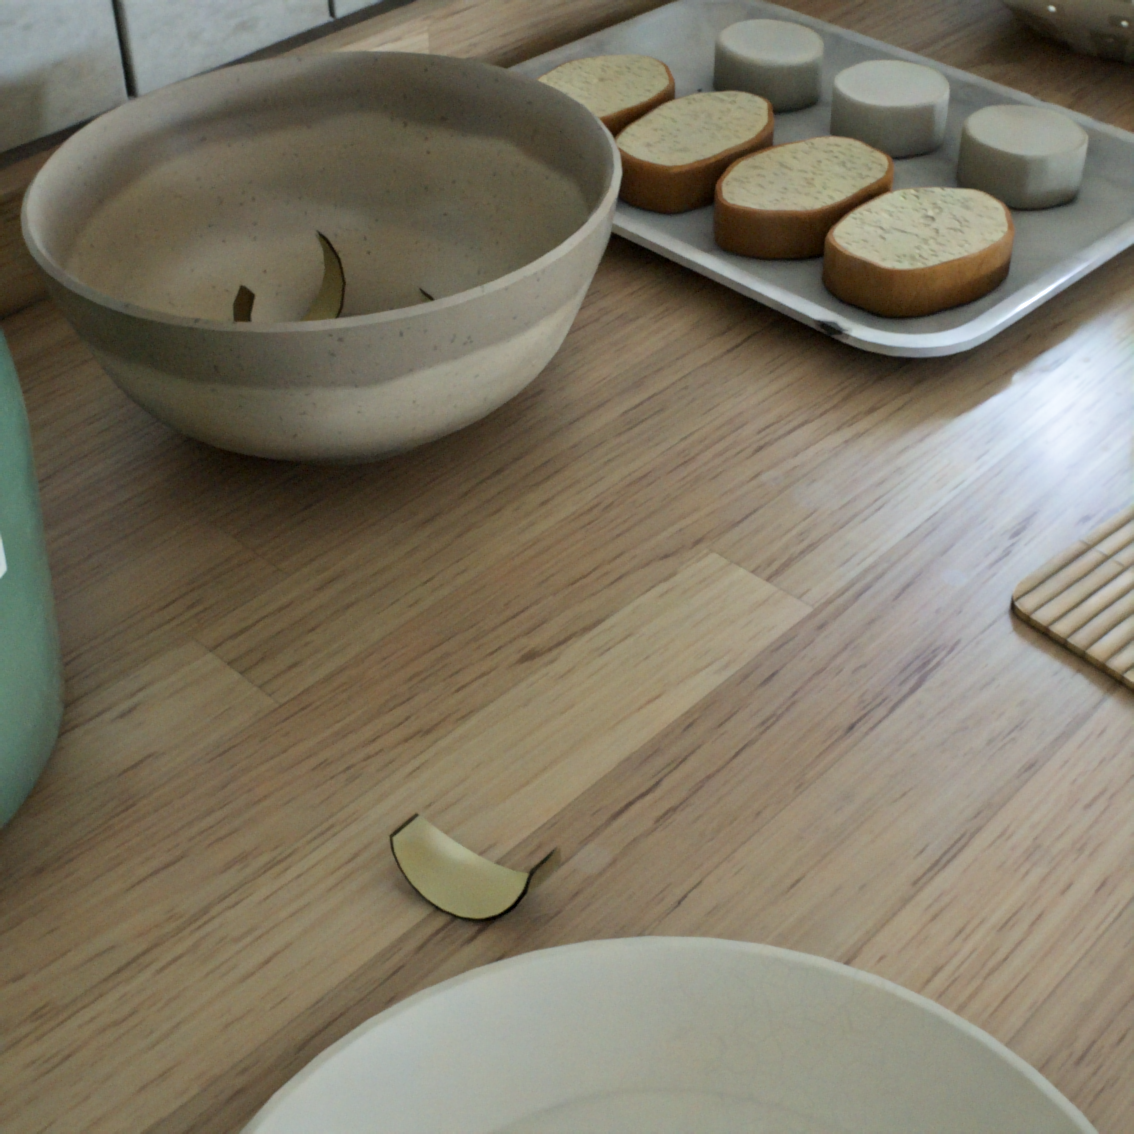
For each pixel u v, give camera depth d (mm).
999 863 431
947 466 560
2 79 619
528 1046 369
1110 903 420
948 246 623
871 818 444
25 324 639
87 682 488
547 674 488
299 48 708
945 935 414
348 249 631
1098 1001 398
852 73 731
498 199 614
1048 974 404
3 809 437
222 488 558
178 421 521
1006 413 582
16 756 436
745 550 528
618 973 378
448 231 626
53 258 536
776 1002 373
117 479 563
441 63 608
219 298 611
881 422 579
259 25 695
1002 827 440
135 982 408
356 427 508
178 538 538
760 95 750
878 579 517
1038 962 407
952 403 587
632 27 803
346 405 498
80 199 569
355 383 489
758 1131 356
